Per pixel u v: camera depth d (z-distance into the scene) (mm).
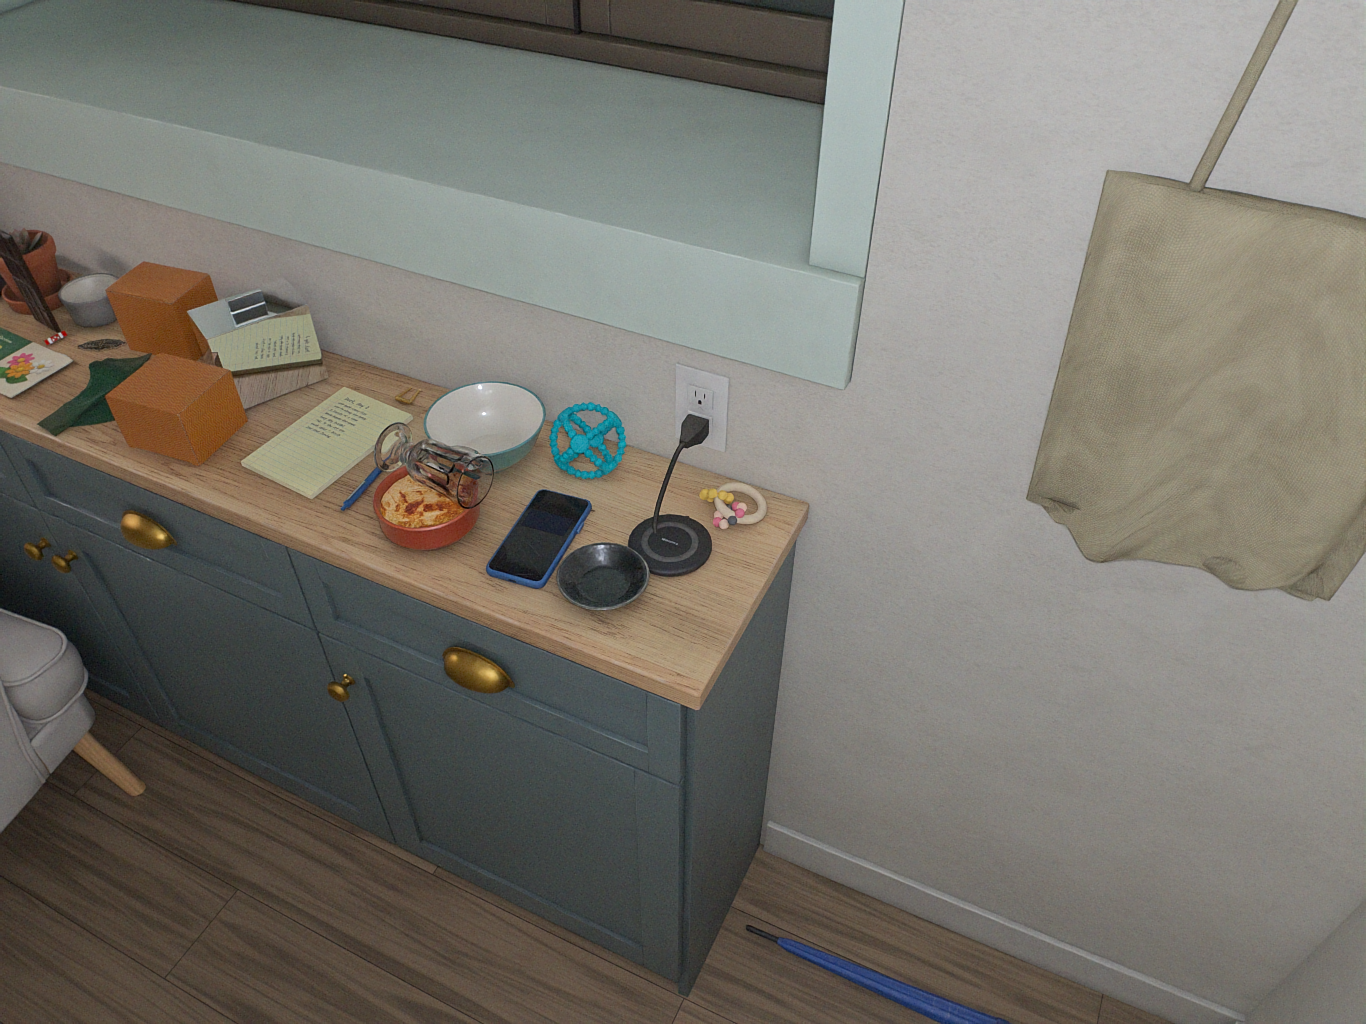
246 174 1322
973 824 1551
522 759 1353
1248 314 827
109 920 1747
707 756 1238
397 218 1254
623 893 1486
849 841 1734
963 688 1369
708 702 1156
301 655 1438
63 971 1680
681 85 1423
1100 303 880
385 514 1194
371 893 1793
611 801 1317
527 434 1333
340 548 1209
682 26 1410
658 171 1221
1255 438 895
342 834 1876
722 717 1247
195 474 1304
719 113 1351
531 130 1307
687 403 1257
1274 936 1409
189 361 1341
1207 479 933
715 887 1578
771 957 1717
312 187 1284
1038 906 1613
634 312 1183
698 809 1285
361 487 1275
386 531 1192
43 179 1560
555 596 1156
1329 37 742
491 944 1729
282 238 1401
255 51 1524
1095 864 1482
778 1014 1648
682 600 1154
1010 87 867
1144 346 884
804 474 1253
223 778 1958
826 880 1819
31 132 1467
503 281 1243
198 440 1302
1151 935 1532
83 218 1578
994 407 1075
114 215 1537
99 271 1650
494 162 1237
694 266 1106
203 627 1555
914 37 876
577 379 1322
